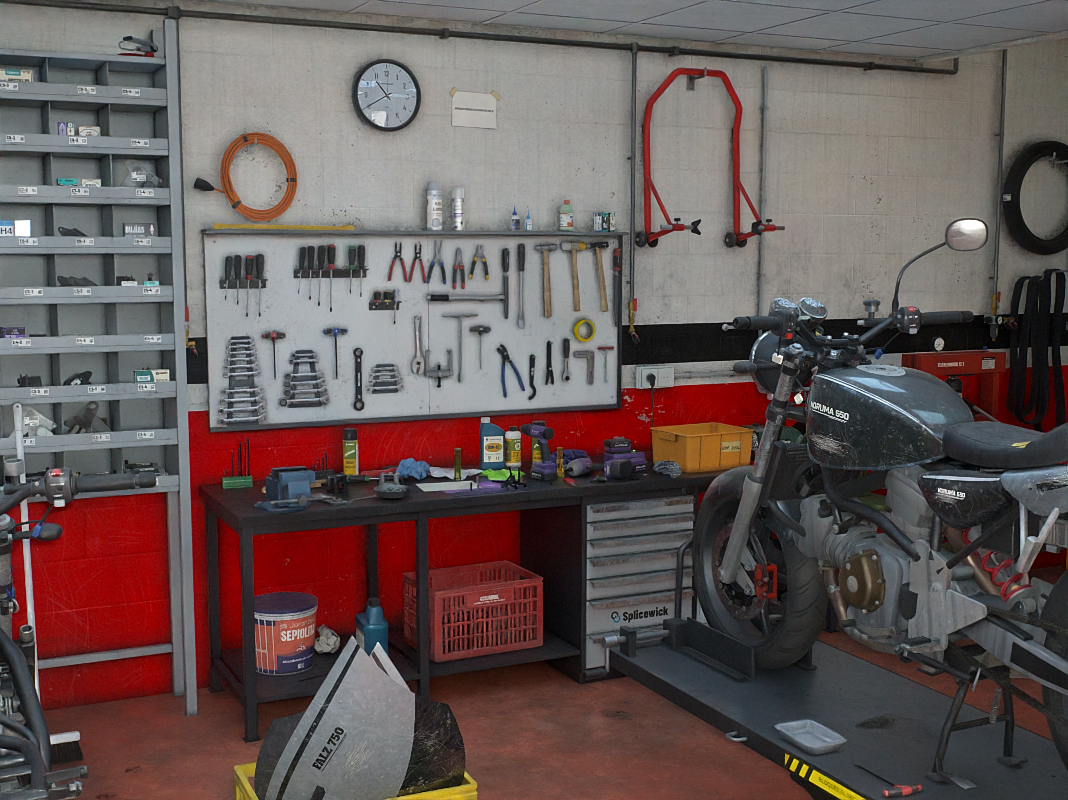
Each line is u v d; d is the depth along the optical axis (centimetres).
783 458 356.2
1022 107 709.2
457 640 550.7
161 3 510.4
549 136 588.8
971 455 294.0
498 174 580.0
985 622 294.6
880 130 669.2
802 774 323.5
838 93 655.3
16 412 473.1
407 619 555.2
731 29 585.3
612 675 559.4
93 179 481.7
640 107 607.4
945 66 683.0
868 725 346.4
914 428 315.4
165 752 477.8
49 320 504.5
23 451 473.1
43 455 508.9
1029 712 519.8
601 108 598.6
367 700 284.2
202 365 532.6
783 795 440.9
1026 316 710.4
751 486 371.8
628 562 549.2
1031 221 721.1
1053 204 726.9
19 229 471.8
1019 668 284.0
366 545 569.4
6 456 503.1
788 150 645.9
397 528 577.5
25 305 500.1
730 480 392.1
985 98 697.2
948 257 698.1
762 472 370.4
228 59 523.8
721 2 520.3
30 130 494.2
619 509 544.5
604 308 601.3
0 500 476.6
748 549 386.1
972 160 698.0
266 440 547.5
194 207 524.4
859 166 665.9
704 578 410.8
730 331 642.7
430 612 531.6
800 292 658.4
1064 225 732.2
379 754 289.5
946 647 304.0
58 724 505.7
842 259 667.6
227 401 535.0
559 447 560.5
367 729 286.2
